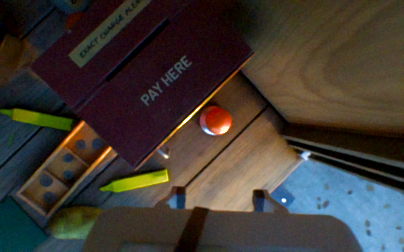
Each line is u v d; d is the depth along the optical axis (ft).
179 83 0.941
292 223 0.630
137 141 0.939
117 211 0.660
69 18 1.318
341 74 0.852
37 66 0.891
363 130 1.025
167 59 0.931
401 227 4.981
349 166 1.222
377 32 0.615
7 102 1.550
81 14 1.327
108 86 0.918
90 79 0.910
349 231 0.608
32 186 1.573
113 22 0.905
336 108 1.051
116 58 0.914
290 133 1.581
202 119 1.625
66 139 1.524
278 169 1.734
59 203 1.543
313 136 1.323
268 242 0.572
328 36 0.761
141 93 0.930
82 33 0.898
